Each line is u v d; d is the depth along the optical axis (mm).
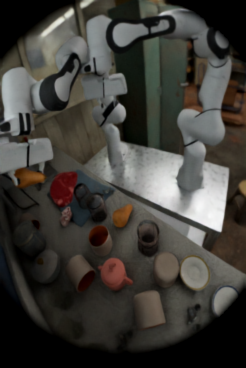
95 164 1164
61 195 773
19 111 378
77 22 1106
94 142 1665
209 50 475
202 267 434
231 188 1674
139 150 1207
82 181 859
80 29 1130
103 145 1785
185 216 712
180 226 1202
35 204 774
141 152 1181
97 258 527
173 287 420
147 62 1296
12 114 370
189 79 5471
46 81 384
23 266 532
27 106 401
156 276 404
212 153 2214
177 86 1564
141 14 1043
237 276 392
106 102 860
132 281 454
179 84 1548
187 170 773
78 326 376
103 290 446
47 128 1221
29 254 524
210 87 547
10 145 385
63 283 475
